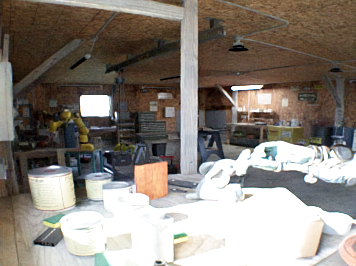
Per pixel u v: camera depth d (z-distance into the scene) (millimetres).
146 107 9432
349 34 2477
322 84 6597
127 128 9017
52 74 5774
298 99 7273
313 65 4564
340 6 1756
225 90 9697
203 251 700
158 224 598
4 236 728
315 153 609
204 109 10769
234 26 2493
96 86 7574
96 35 2710
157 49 3190
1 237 719
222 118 9963
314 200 3345
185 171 1578
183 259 656
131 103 9110
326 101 6577
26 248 668
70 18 2146
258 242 629
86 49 3448
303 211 692
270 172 4992
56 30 2477
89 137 8531
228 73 6127
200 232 823
